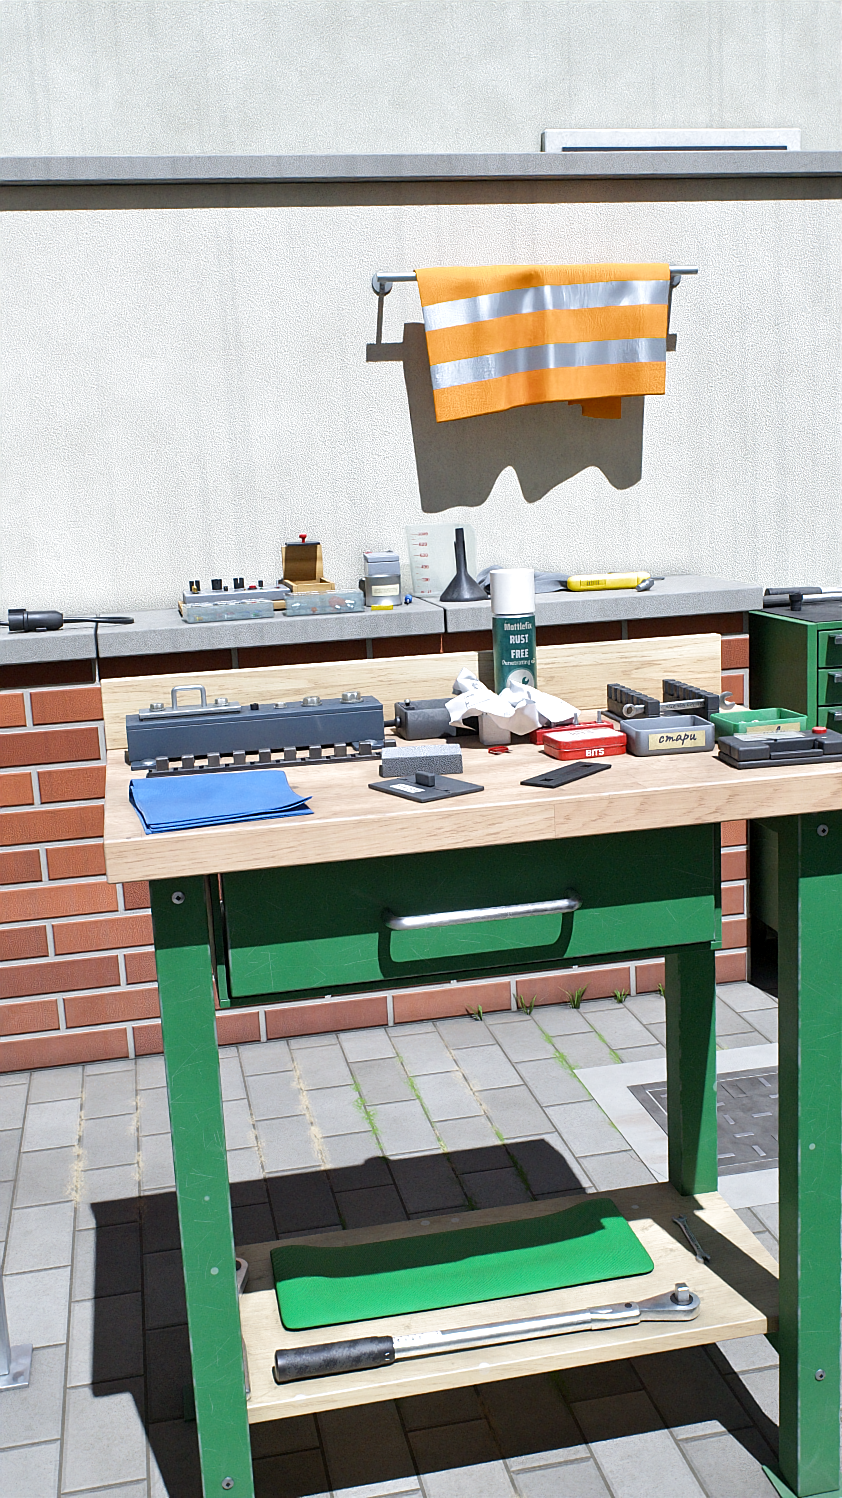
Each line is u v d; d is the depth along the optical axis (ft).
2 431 9.632
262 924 4.398
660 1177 7.531
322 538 10.194
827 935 4.784
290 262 9.816
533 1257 5.655
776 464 10.786
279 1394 4.918
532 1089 8.665
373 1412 5.777
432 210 9.946
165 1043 4.386
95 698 8.940
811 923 4.764
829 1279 5.028
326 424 10.058
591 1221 5.854
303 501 10.121
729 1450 5.457
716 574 10.845
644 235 10.277
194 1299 4.555
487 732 5.178
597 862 4.587
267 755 4.973
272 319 9.858
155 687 5.447
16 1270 6.950
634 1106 8.365
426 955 4.525
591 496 10.539
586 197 10.145
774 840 9.876
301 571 10.040
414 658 5.633
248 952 4.405
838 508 10.951
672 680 5.706
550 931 4.596
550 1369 5.072
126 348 9.699
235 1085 8.928
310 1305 5.350
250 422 9.951
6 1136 8.384
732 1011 9.714
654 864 4.628
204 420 9.886
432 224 9.963
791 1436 5.178
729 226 10.391
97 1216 7.422
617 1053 9.125
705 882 4.677
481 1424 5.673
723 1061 8.921
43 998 9.210
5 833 8.975
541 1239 5.798
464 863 4.496
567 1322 5.150
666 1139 7.945
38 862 9.049
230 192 9.657
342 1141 8.116
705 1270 5.535
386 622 9.128
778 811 4.503
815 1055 4.857
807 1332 5.049
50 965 9.181
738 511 10.791
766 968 10.485
